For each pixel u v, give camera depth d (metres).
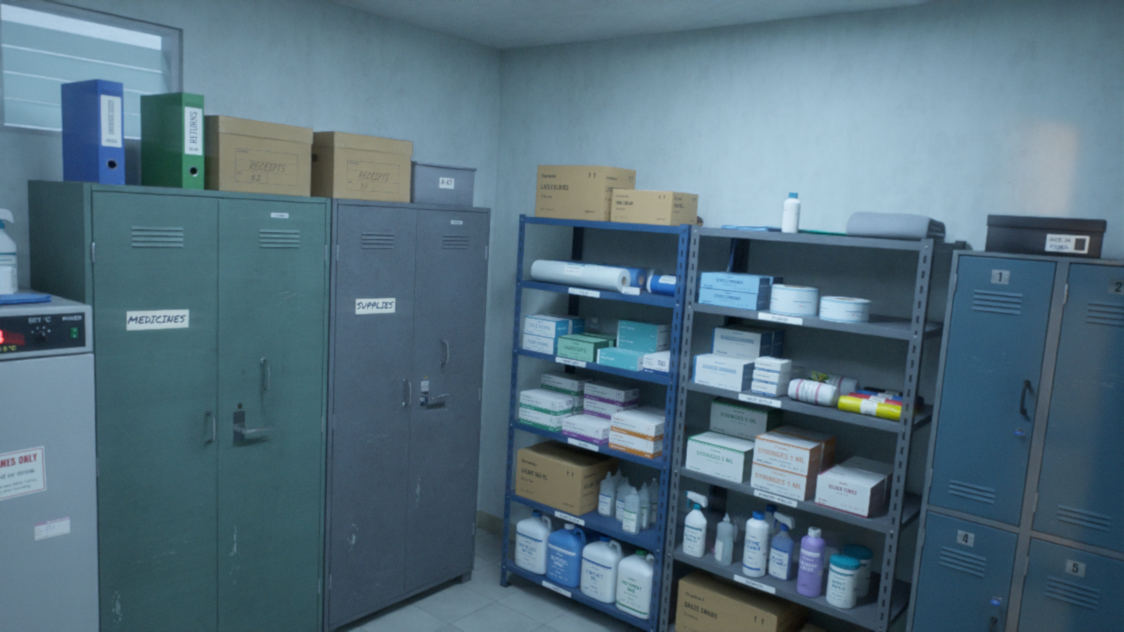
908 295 3.143
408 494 3.619
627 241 3.951
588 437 3.622
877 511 2.935
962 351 2.598
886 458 3.238
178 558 2.819
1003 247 2.591
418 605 3.764
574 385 3.843
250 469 2.992
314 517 3.243
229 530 2.958
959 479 2.630
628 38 3.868
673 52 3.720
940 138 3.032
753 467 3.119
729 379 3.161
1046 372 2.455
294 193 3.063
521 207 4.369
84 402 2.352
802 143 3.367
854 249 3.262
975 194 2.971
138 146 2.990
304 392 3.130
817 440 3.107
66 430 2.325
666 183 3.790
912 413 2.718
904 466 2.747
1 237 2.464
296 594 3.225
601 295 3.505
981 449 2.583
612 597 3.629
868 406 2.838
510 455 3.906
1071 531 2.442
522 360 4.440
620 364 3.483
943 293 3.063
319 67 3.529
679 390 3.285
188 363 2.755
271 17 3.327
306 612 3.274
